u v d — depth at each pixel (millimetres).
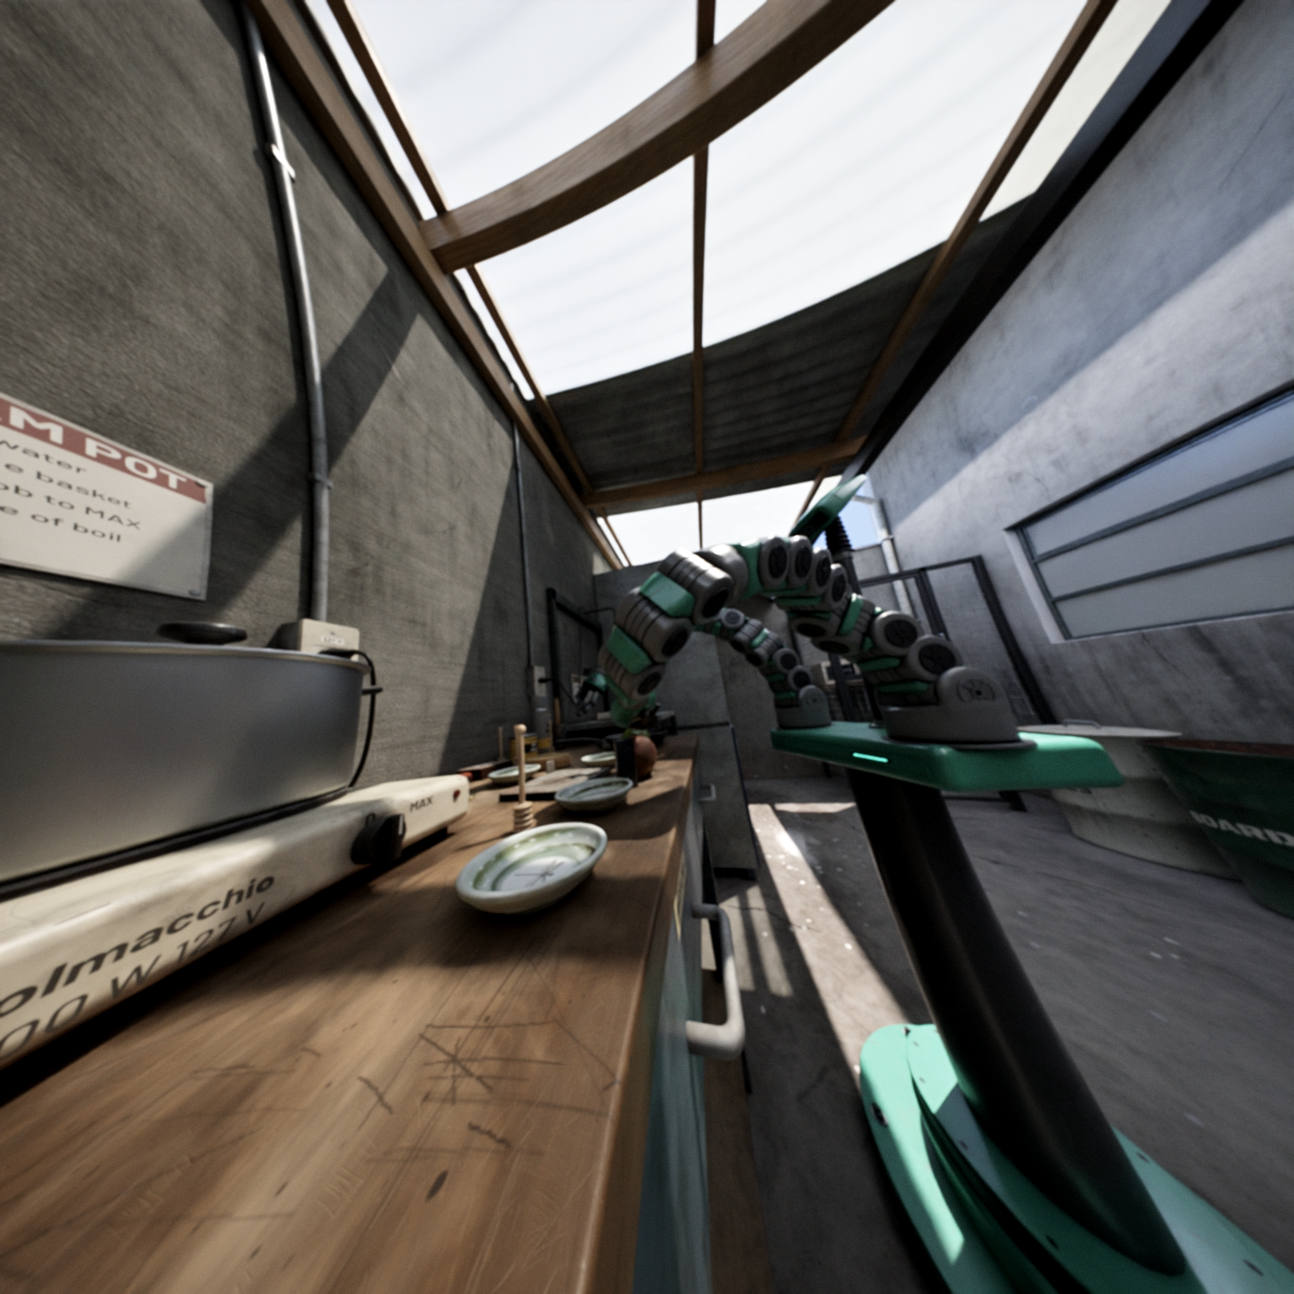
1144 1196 661
